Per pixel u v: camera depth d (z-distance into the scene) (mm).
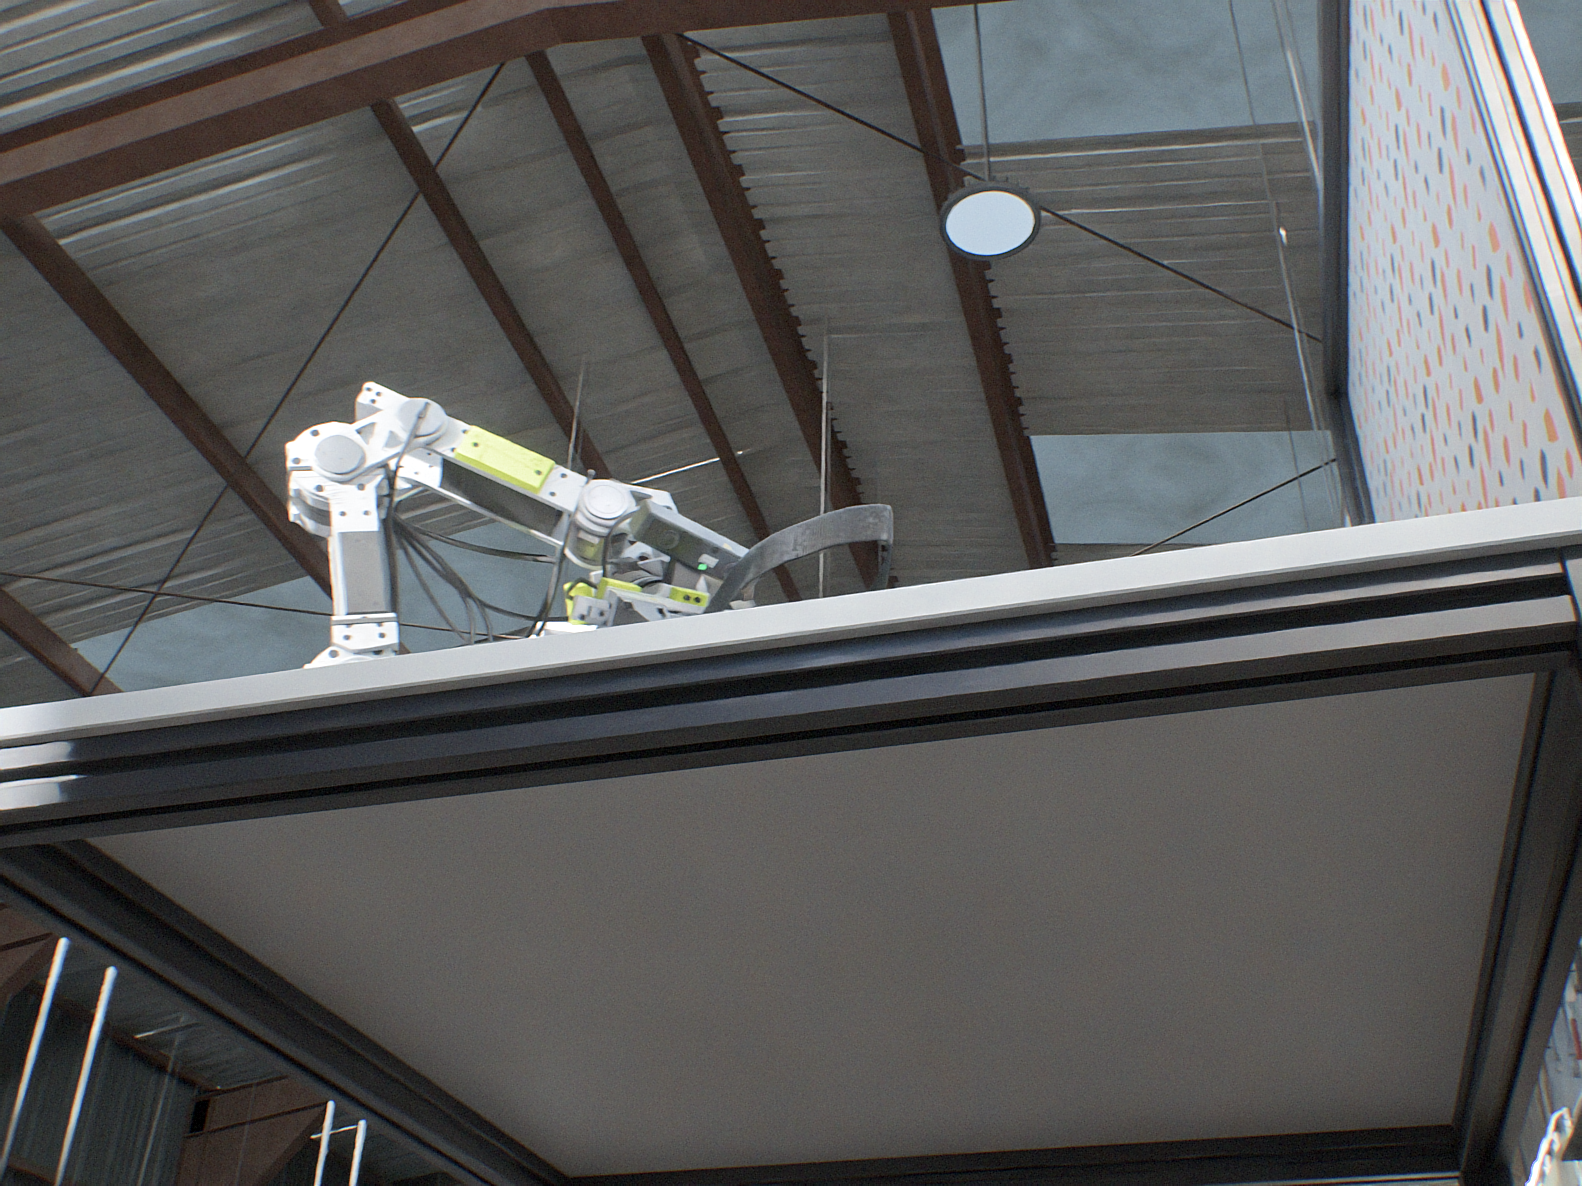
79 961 11692
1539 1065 1427
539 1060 1594
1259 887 1243
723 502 8733
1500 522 881
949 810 1143
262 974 1386
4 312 7031
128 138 5978
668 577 1462
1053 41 6055
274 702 1031
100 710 1063
